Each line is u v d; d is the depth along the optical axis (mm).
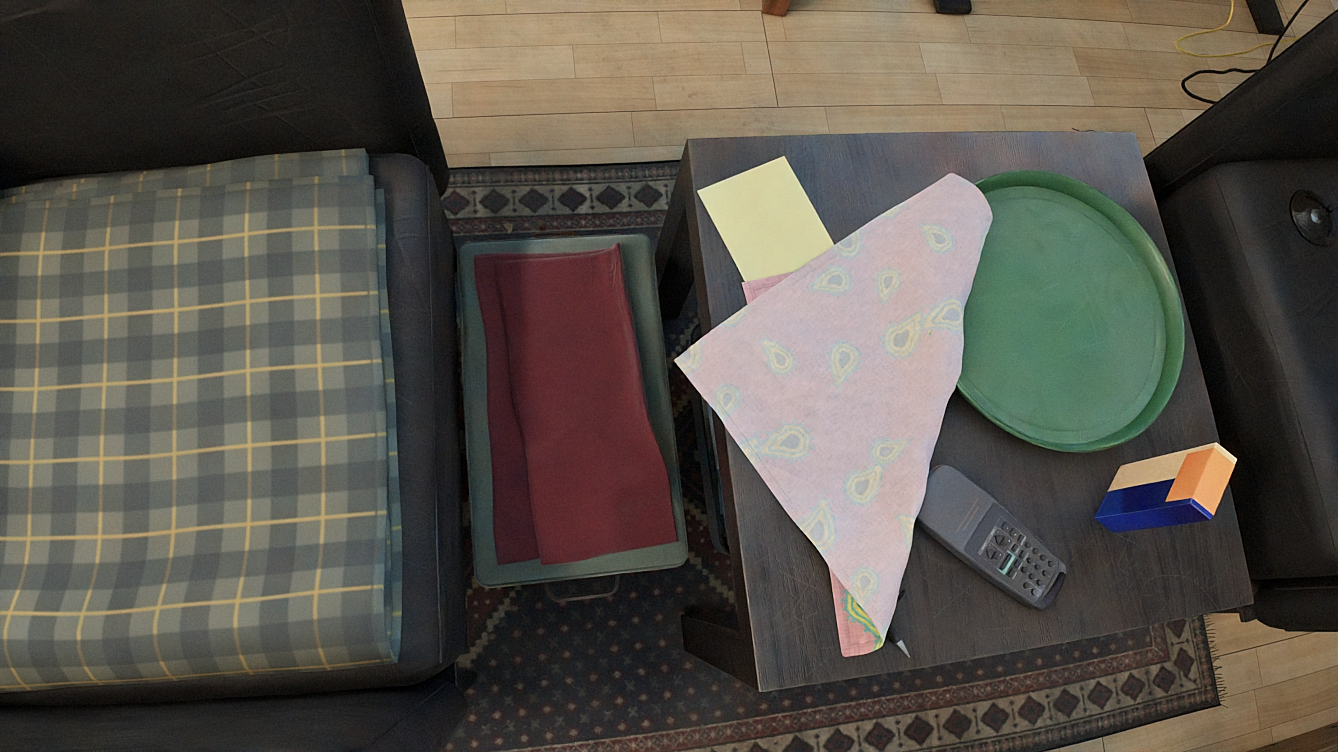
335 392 721
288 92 714
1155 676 1203
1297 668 1241
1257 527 955
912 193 843
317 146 808
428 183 823
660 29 1391
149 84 673
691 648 1062
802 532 739
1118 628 751
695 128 1350
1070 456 790
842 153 845
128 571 660
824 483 750
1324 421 868
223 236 747
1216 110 930
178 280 733
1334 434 864
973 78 1448
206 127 750
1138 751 1176
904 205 835
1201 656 1221
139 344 715
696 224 811
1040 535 765
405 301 772
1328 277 920
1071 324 823
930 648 726
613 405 896
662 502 879
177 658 629
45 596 637
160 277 731
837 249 811
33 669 616
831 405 769
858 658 716
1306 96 829
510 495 864
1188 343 841
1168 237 1044
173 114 721
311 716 567
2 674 613
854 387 778
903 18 1463
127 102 692
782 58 1406
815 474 751
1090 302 832
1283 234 925
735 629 785
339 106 746
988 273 825
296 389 719
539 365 897
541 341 904
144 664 627
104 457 686
